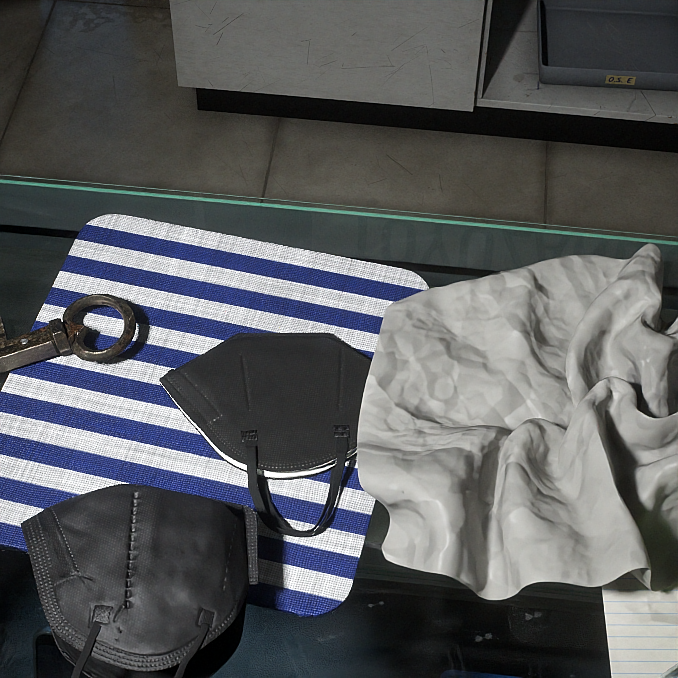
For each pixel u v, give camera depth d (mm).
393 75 2234
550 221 2255
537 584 1288
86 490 819
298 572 788
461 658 1246
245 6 2162
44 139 2360
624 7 2404
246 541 768
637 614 775
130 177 2307
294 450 824
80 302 889
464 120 2355
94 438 842
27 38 2520
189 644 710
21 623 1263
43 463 831
